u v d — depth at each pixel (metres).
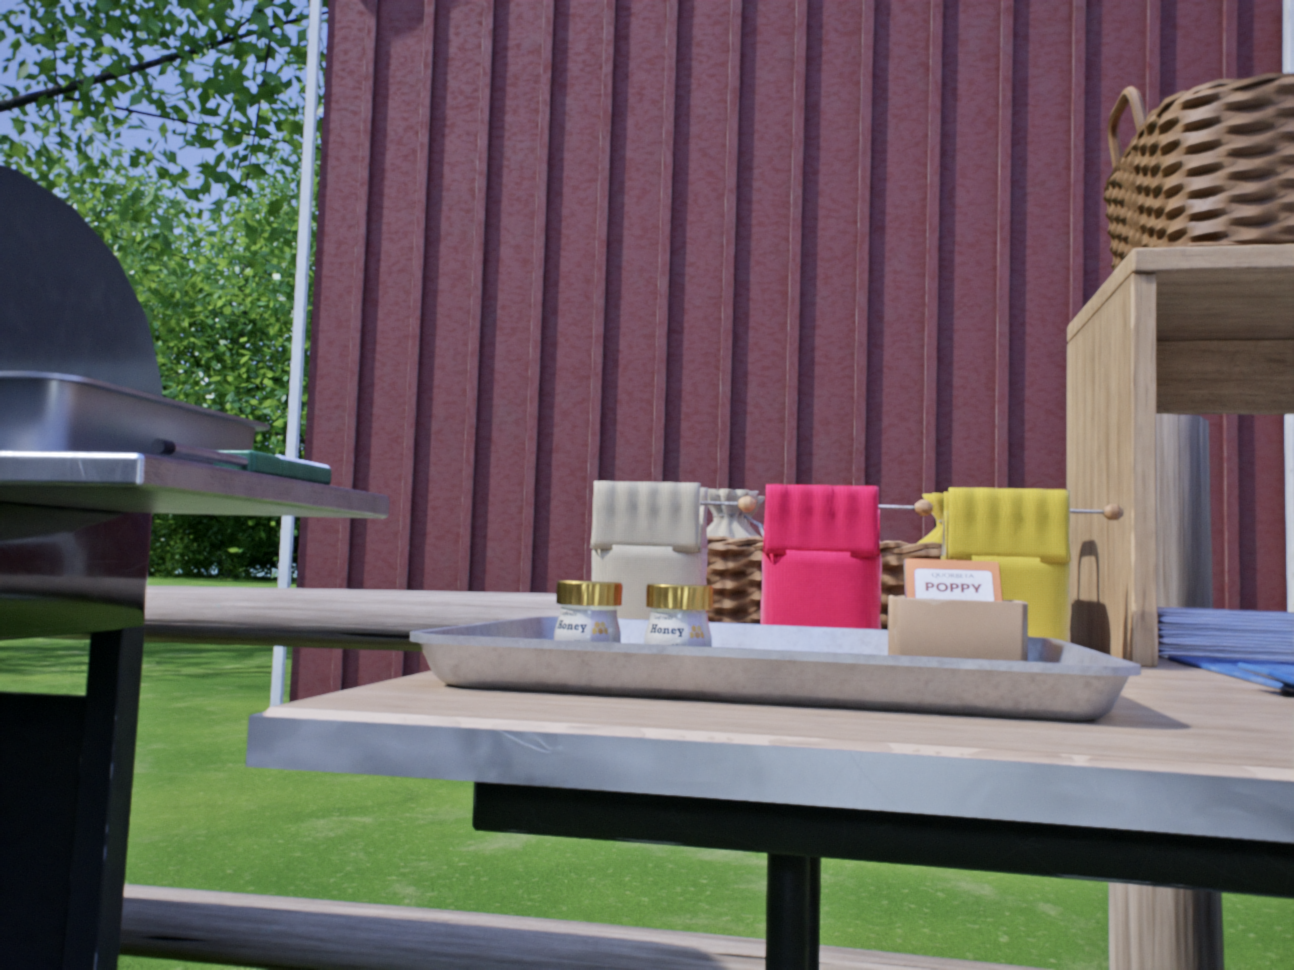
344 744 0.443
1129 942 1.247
